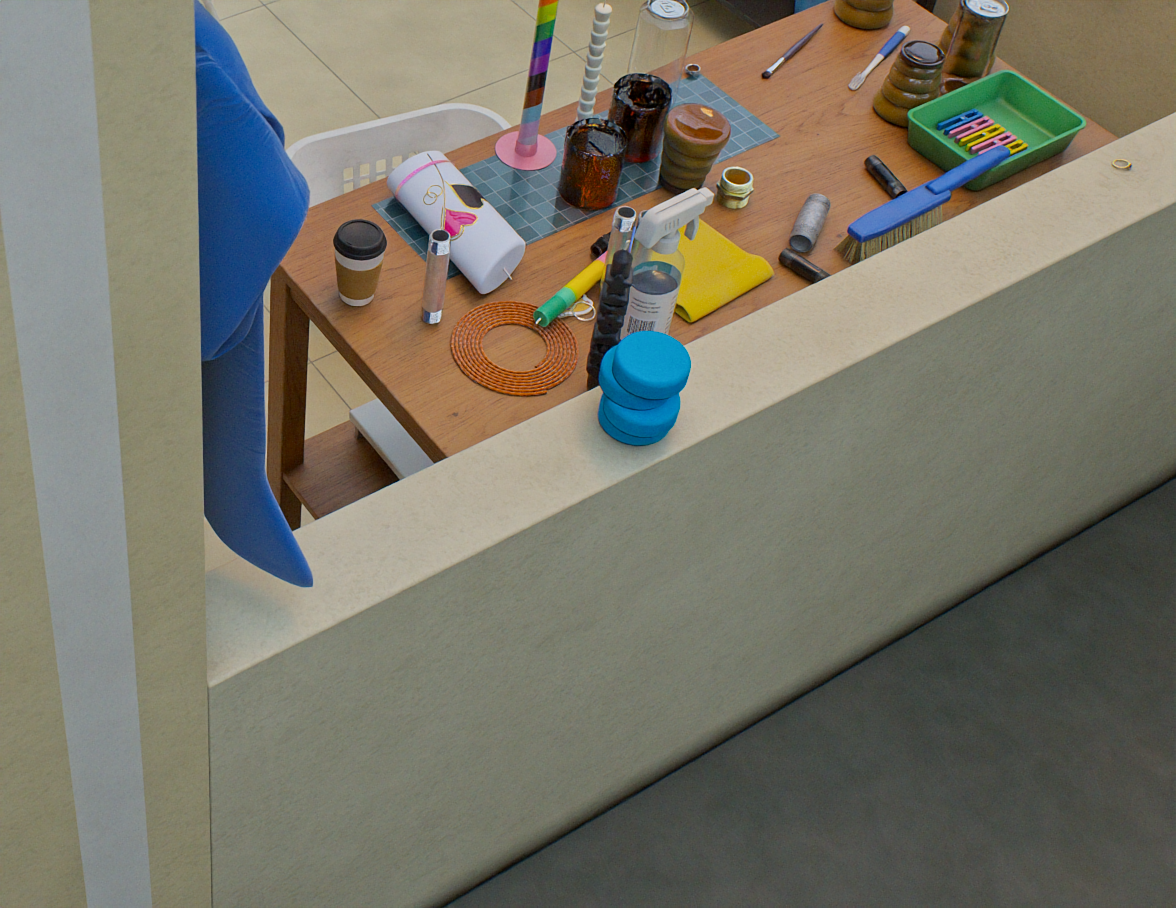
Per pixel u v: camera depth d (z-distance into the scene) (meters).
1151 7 3.095
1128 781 2.456
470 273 2.179
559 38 3.846
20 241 1.171
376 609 1.749
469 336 2.140
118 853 1.788
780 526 2.156
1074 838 2.394
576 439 1.892
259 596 1.746
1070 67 3.293
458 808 2.183
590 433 1.898
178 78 1.153
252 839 1.931
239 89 1.324
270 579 1.761
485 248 2.179
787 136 2.420
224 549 2.840
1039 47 3.340
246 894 2.013
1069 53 3.284
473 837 2.270
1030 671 2.588
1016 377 2.255
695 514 2.004
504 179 2.358
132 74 1.130
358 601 1.741
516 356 2.120
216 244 1.382
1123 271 2.220
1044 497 2.614
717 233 2.265
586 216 2.302
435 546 1.789
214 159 1.334
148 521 1.450
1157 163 2.217
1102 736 2.508
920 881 2.351
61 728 1.581
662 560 2.036
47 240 1.184
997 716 2.534
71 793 1.662
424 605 1.798
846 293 2.052
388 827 2.106
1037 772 2.468
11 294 1.198
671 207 1.980
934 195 2.234
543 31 2.245
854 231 2.194
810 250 2.251
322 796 1.956
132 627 1.538
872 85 2.501
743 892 2.342
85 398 1.308
